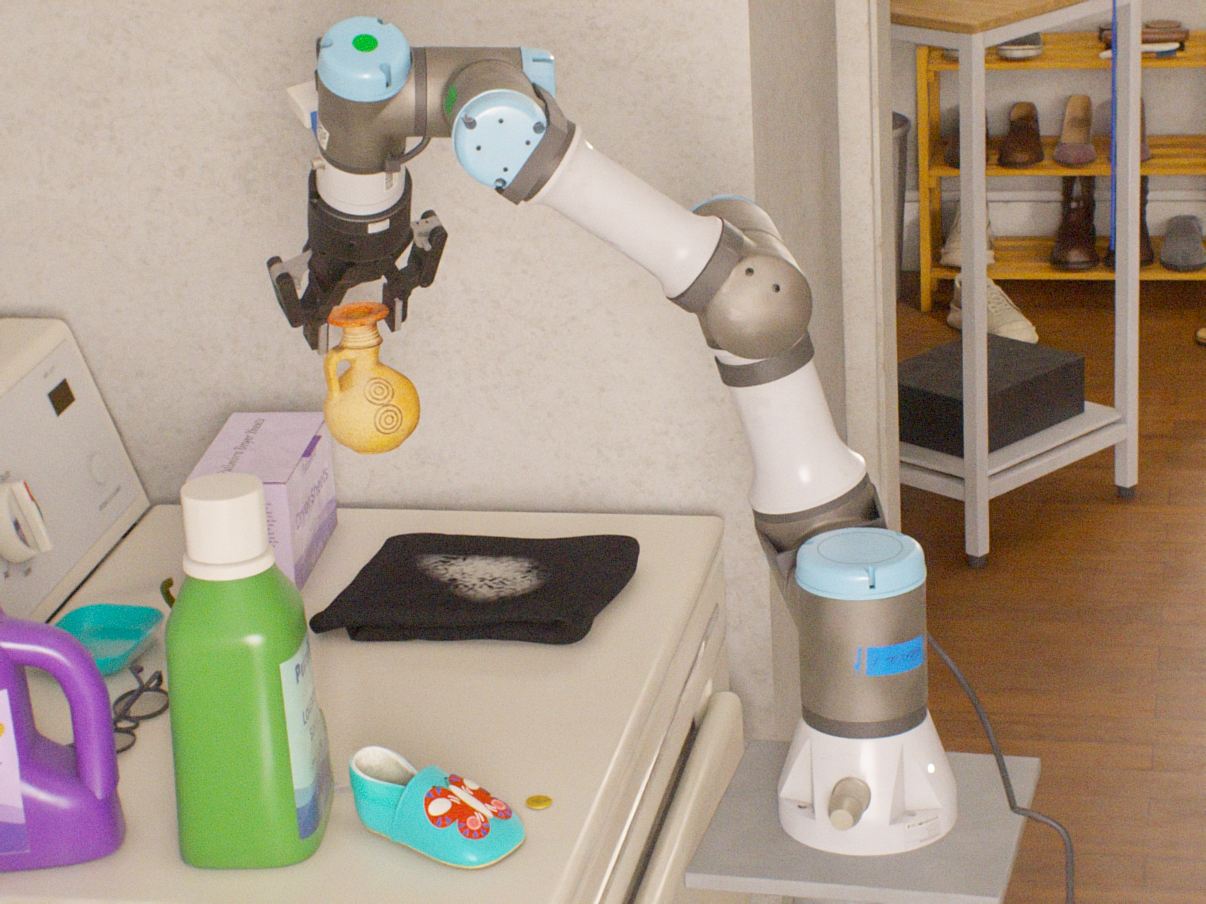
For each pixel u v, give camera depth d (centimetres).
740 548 277.8
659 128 265.9
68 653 213.2
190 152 274.8
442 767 227.5
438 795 214.3
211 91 272.5
